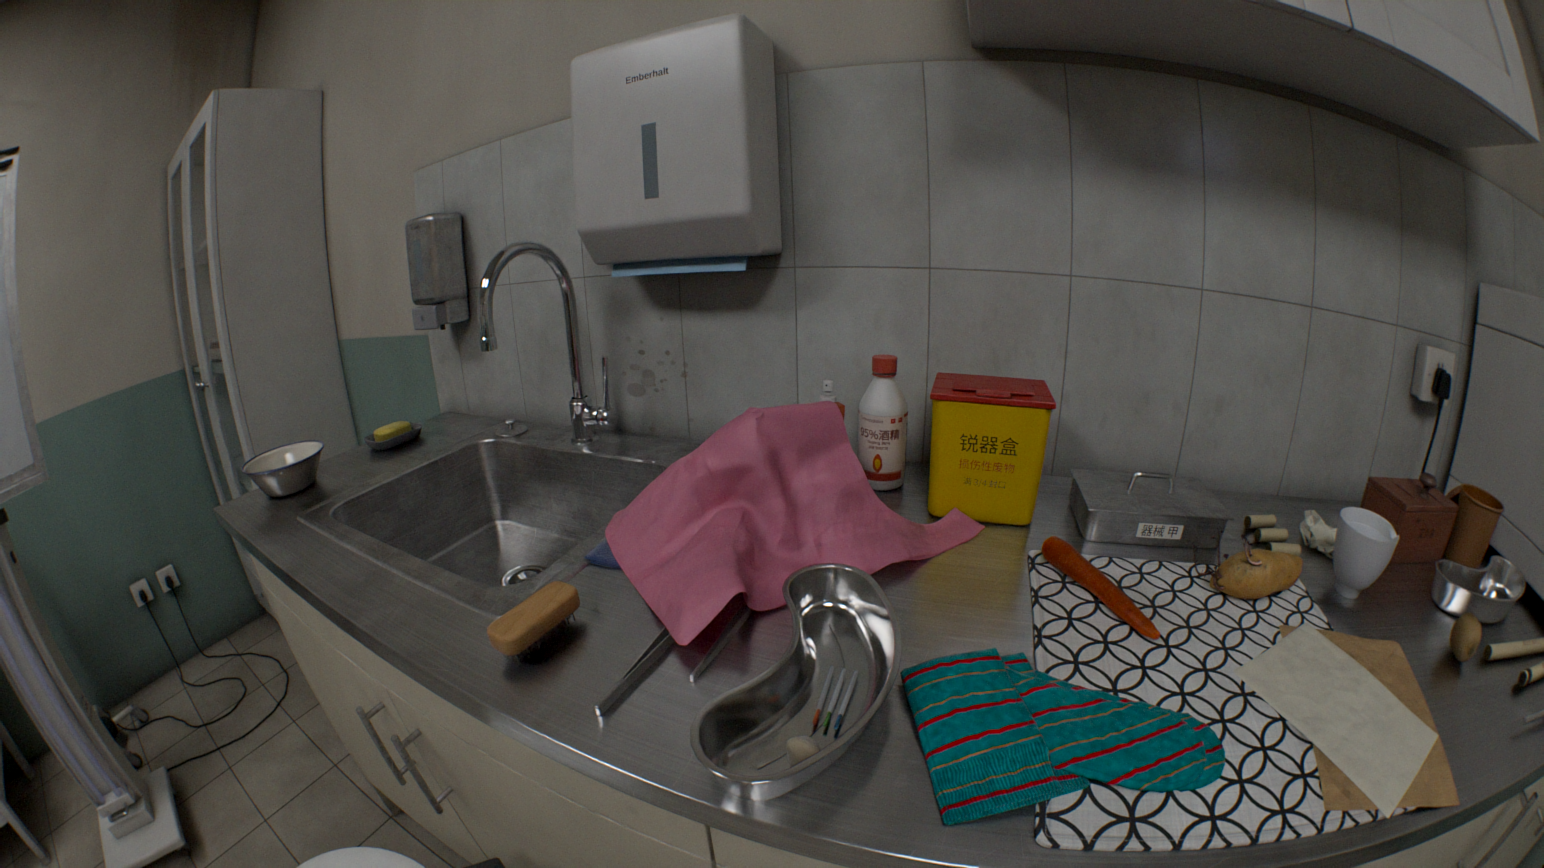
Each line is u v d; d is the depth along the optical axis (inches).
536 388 42.69
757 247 28.20
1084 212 24.29
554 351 40.78
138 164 39.75
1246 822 7.43
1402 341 16.55
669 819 15.46
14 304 24.44
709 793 11.94
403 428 39.81
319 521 26.04
